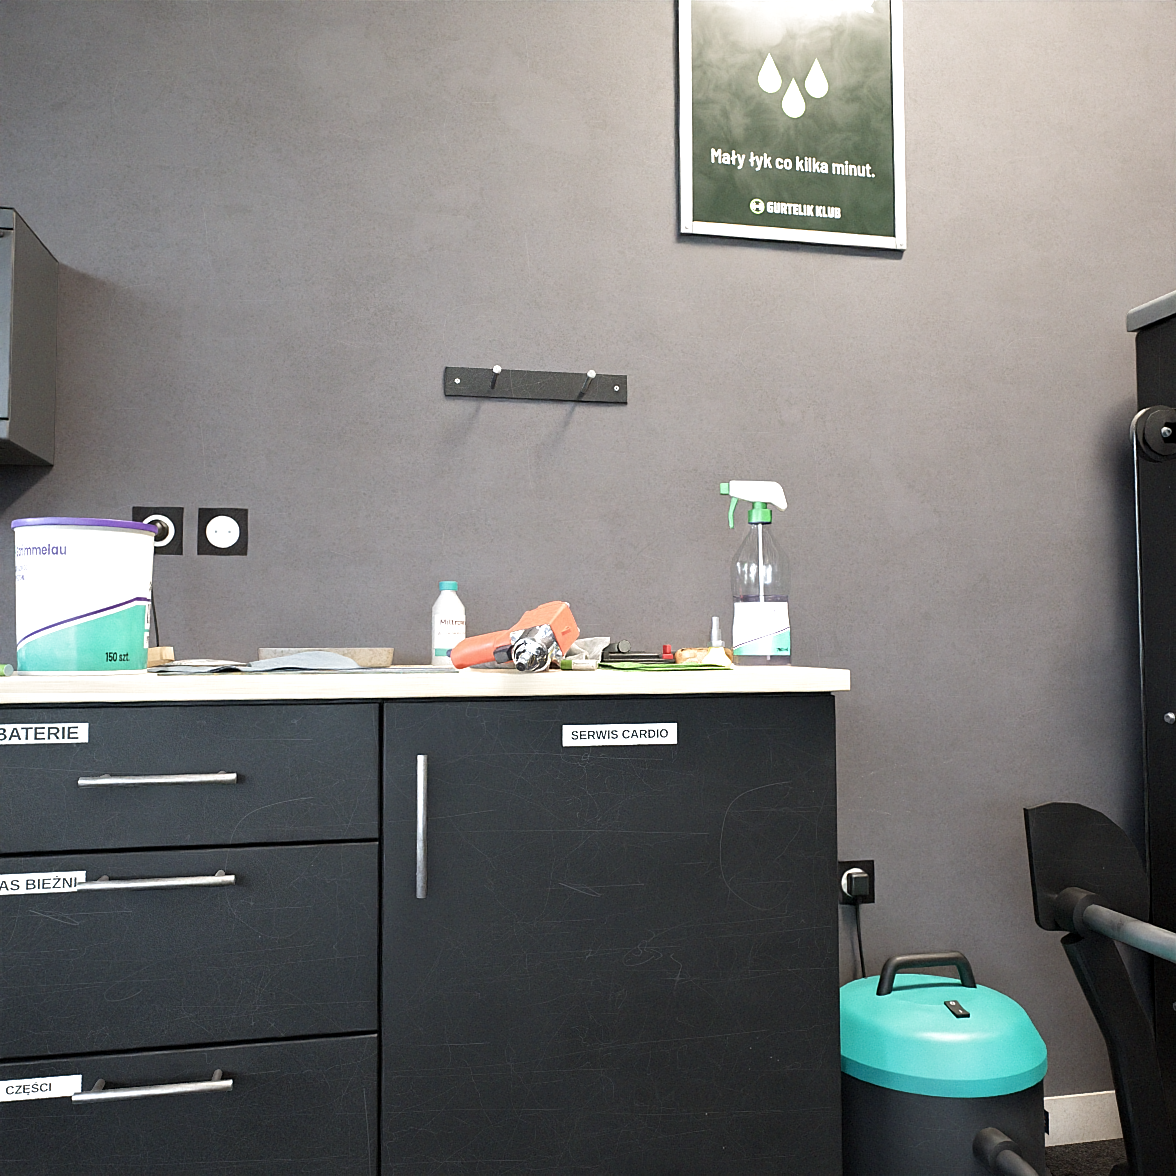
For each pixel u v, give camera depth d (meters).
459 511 1.826
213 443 1.749
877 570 1.979
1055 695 2.042
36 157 1.715
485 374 1.842
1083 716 2.052
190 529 1.735
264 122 1.791
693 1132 1.365
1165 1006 1.894
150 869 1.248
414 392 1.820
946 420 2.024
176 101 1.764
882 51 2.028
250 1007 1.263
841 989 1.722
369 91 1.830
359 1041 1.287
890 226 2.013
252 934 1.268
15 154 1.709
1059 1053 2.006
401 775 1.313
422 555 1.809
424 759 1.277
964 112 2.065
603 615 1.868
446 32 1.863
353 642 1.779
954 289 2.041
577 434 1.875
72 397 1.708
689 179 1.929
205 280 1.759
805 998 1.405
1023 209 2.081
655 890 1.371
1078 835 1.784
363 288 1.811
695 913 1.380
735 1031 1.383
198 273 1.757
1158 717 1.915
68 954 1.226
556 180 1.890
